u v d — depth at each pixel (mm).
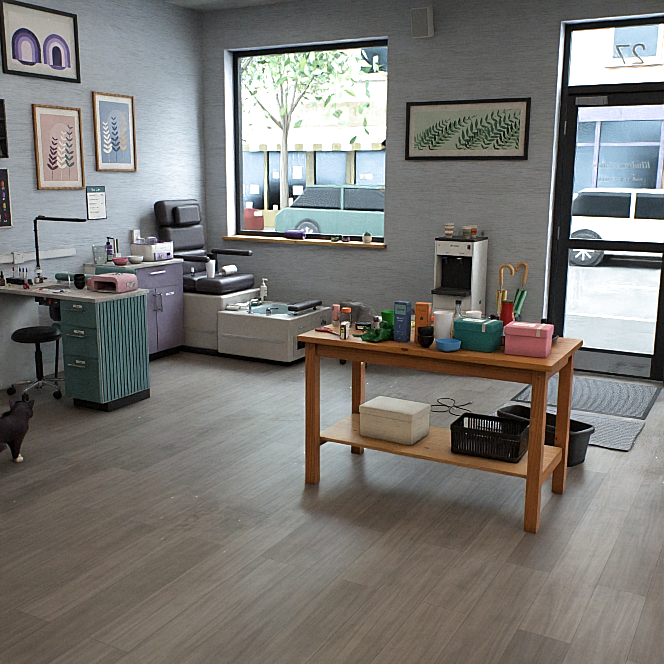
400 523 3579
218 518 3618
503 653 2615
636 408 5355
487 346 3519
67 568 3155
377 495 3889
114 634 2707
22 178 5768
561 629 2755
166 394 5631
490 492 3935
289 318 6381
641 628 2765
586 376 6213
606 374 6239
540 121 6014
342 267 7054
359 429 4131
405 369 6396
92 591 2983
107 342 5121
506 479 4104
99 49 6284
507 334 3477
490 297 6441
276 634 2713
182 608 2871
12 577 3083
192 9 7201
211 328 6808
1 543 3363
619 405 5418
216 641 2670
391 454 4458
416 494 3904
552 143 5999
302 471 4195
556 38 5857
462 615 2838
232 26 7175
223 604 2899
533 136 6058
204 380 6016
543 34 5896
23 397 5418
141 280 6333
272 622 2785
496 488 3986
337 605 2897
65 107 6018
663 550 3341
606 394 5687
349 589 3009
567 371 3800
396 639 2689
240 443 4622
